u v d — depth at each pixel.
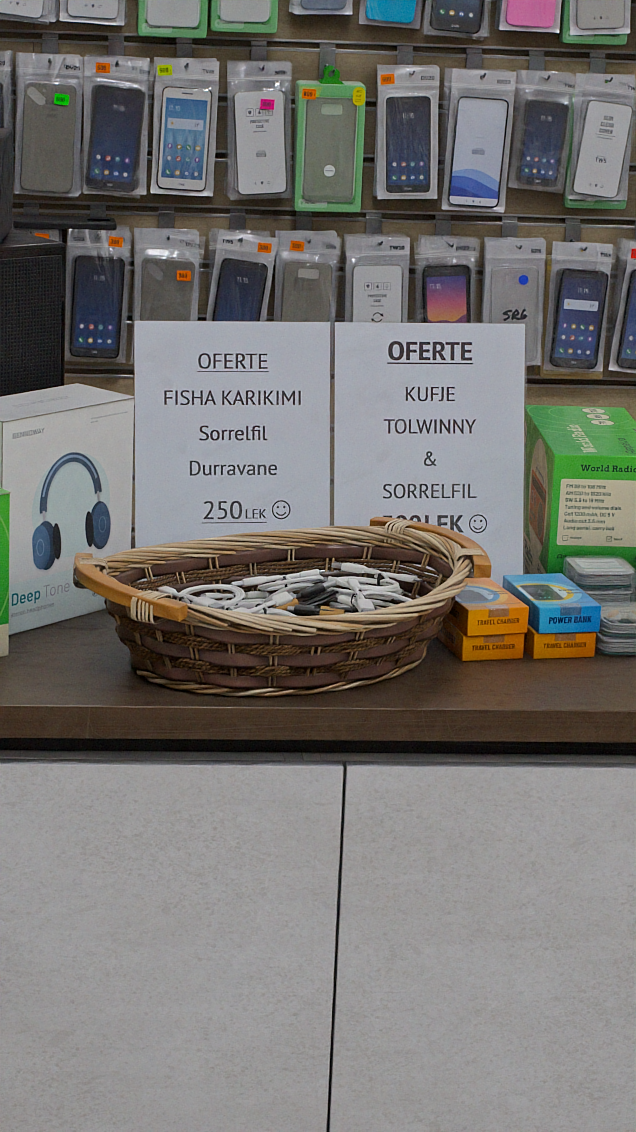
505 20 3.837
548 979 2.528
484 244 3.967
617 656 2.603
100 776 2.425
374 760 2.466
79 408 2.594
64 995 2.484
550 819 2.480
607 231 4.024
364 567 2.640
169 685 2.444
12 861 2.440
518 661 2.573
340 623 2.390
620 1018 2.547
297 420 2.722
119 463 2.658
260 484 2.719
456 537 2.614
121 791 2.431
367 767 2.448
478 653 2.567
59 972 2.477
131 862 2.452
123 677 2.472
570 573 2.728
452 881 2.489
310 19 3.890
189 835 2.450
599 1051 2.555
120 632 2.455
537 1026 2.541
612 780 2.475
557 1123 2.573
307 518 2.731
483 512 2.766
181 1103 2.528
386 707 2.418
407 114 3.857
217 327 2.698
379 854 2.474
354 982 2.509
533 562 2.863
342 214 3.991
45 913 2.458
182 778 2.433
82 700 2.401
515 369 2.762
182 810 2.442
